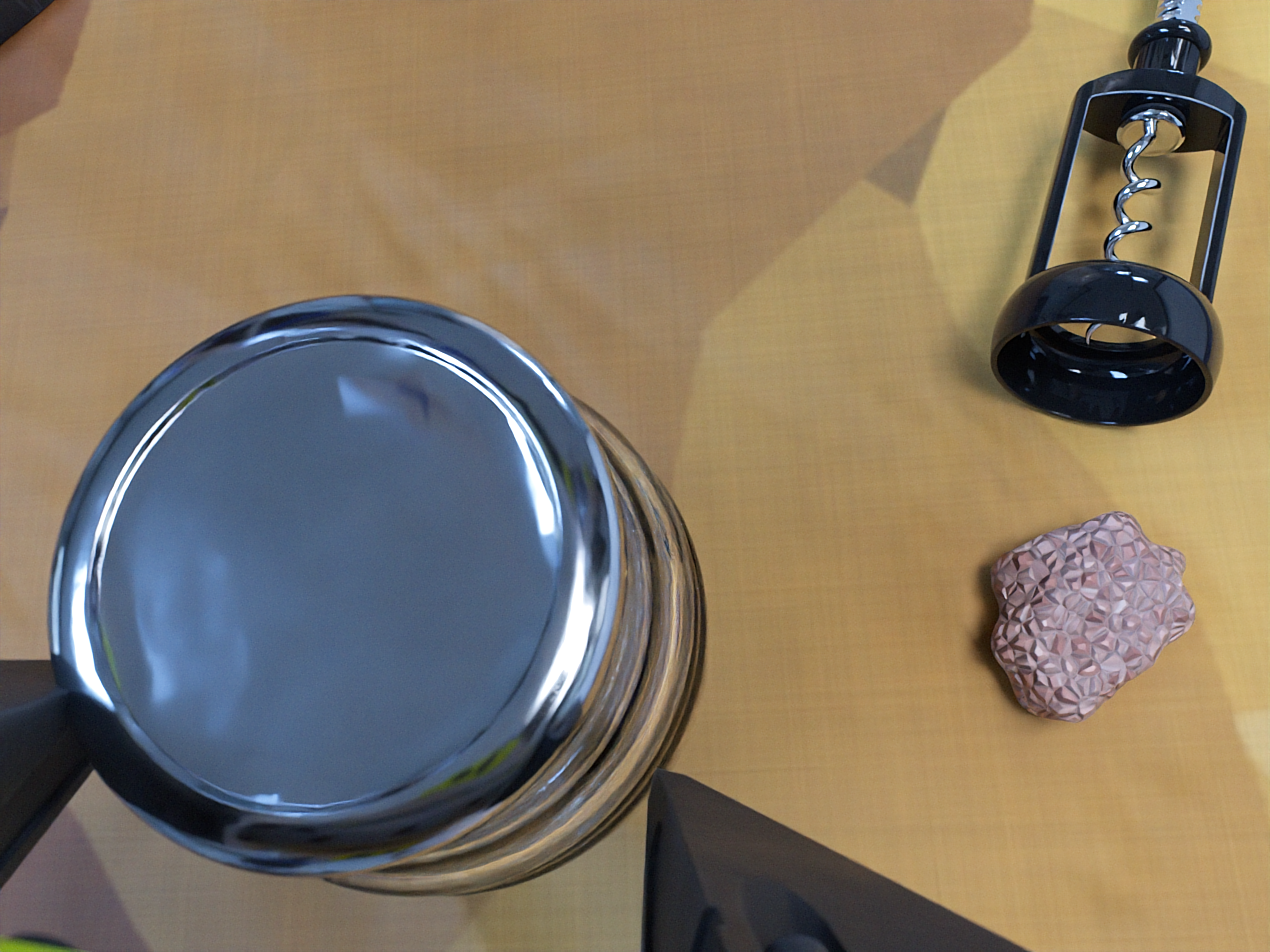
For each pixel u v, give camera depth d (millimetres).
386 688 107
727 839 108
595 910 208
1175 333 187
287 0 279
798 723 215
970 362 233
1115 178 242
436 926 210
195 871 218
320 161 264
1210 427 224
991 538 221
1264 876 199
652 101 259
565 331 244
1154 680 210
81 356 255
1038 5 257
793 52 260
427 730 106
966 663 215
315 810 104
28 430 250
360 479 114
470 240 253
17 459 248
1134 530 202
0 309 261
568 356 242
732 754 214
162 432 118
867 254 242
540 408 114
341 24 275
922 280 239
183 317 255
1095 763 207
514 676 107
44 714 106
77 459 247
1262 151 240
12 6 279
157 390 119
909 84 254
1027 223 241
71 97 277
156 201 265
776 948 80
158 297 257
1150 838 202
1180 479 221
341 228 258
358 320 119
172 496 116
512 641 108
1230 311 230
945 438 228
